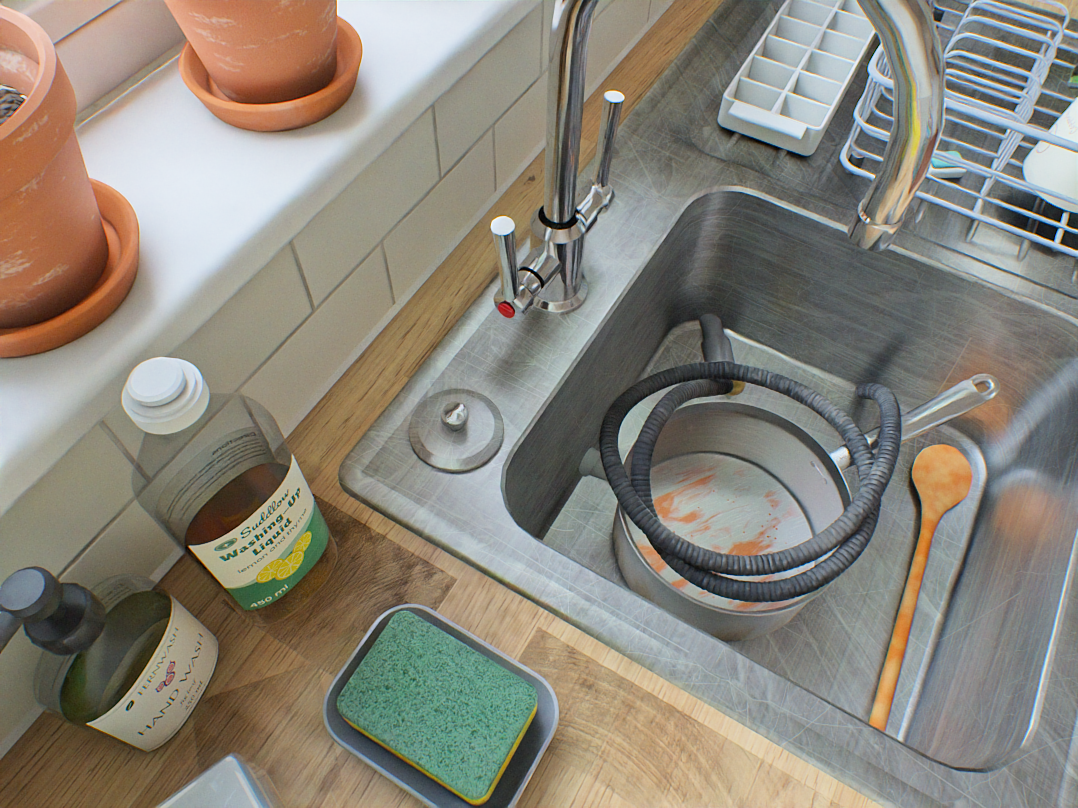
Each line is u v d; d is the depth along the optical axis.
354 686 0.439
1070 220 0.718
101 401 0.373
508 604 0.515
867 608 0.693
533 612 0.512
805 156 0.756
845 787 0.461
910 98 0.379
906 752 0.470
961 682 0.597
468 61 0.521
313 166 0.442
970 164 0.648
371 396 0.597
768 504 0.739
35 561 0.419
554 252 0.587
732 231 0.760
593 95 0.792
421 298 0.649
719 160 0.742
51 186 0.325
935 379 0.760
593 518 0.734
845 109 0.795
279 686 0.485
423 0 0.529
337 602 0.513
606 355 0.681
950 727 0.576
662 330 0.826
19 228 0.322
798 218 0.715
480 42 0.524
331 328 0.572
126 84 0.520
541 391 0.600
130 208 0.393
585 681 0.490
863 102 0.688
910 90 0.376
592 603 0.514
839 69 0.796
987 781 0.462
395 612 0.487
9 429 0.349
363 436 0.575
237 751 0.465
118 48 0.462
